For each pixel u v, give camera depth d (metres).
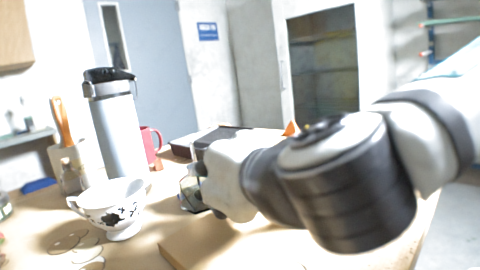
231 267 0.270
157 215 0.431
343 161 0.124
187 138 0.798
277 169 0.162
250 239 0.312
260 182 0.184
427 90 0.141
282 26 2.009
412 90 0.151
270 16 2.722
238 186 0.246
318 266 0.275
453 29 1.665
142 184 0.400
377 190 0.126
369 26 1.572
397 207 0.129
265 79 3.001
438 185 0.131
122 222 0.353
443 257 1.242
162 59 2.568
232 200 0.253
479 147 0.134
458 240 1.328
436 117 0.130
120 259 0.329
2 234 0.384
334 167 0.126
